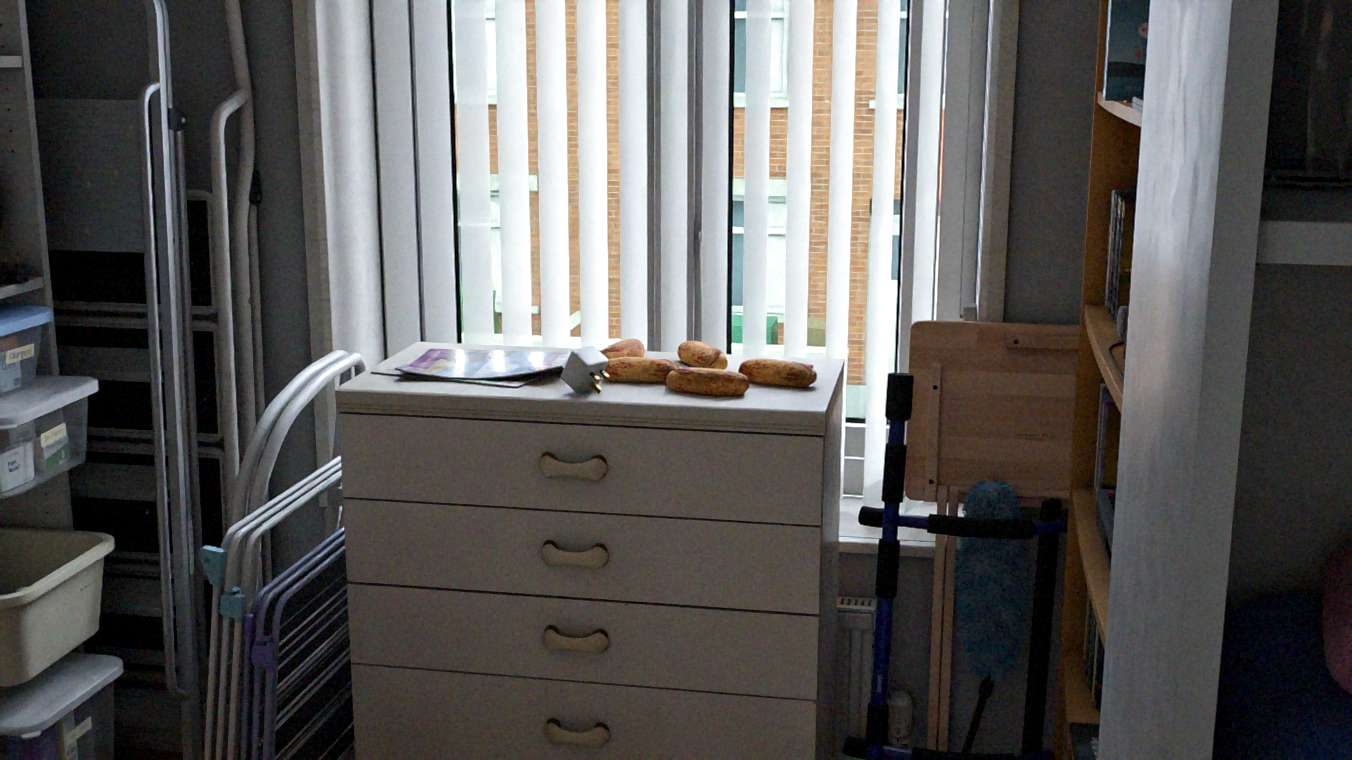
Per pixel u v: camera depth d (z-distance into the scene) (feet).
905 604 9.165
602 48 9.285
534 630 7.941
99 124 8.692
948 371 8.699
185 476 9.024
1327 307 2.884
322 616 8.047
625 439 7.613
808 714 7.762
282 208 9.335
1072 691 8.064
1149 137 2.762
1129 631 2.739
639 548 7.730
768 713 7.802
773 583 7.639
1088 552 7.338
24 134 8.402
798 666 7.714
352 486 7.949
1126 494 2.875
